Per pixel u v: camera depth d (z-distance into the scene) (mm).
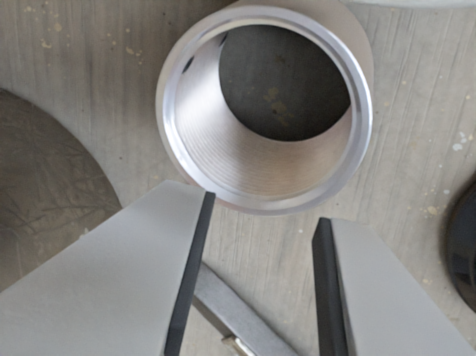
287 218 193
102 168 205
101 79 188
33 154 177
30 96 199
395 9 153
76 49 186
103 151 201
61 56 188
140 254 68
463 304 189
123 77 185
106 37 181
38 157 178
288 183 147
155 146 194
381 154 173
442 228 179
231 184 144
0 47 193
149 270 65
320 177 136
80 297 58
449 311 192
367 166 176
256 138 175
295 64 168
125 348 53
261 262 204
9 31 189
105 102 192
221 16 120
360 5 155
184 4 169
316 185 135
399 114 166
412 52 157
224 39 165
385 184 177
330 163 139
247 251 204
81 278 61
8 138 175
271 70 171
